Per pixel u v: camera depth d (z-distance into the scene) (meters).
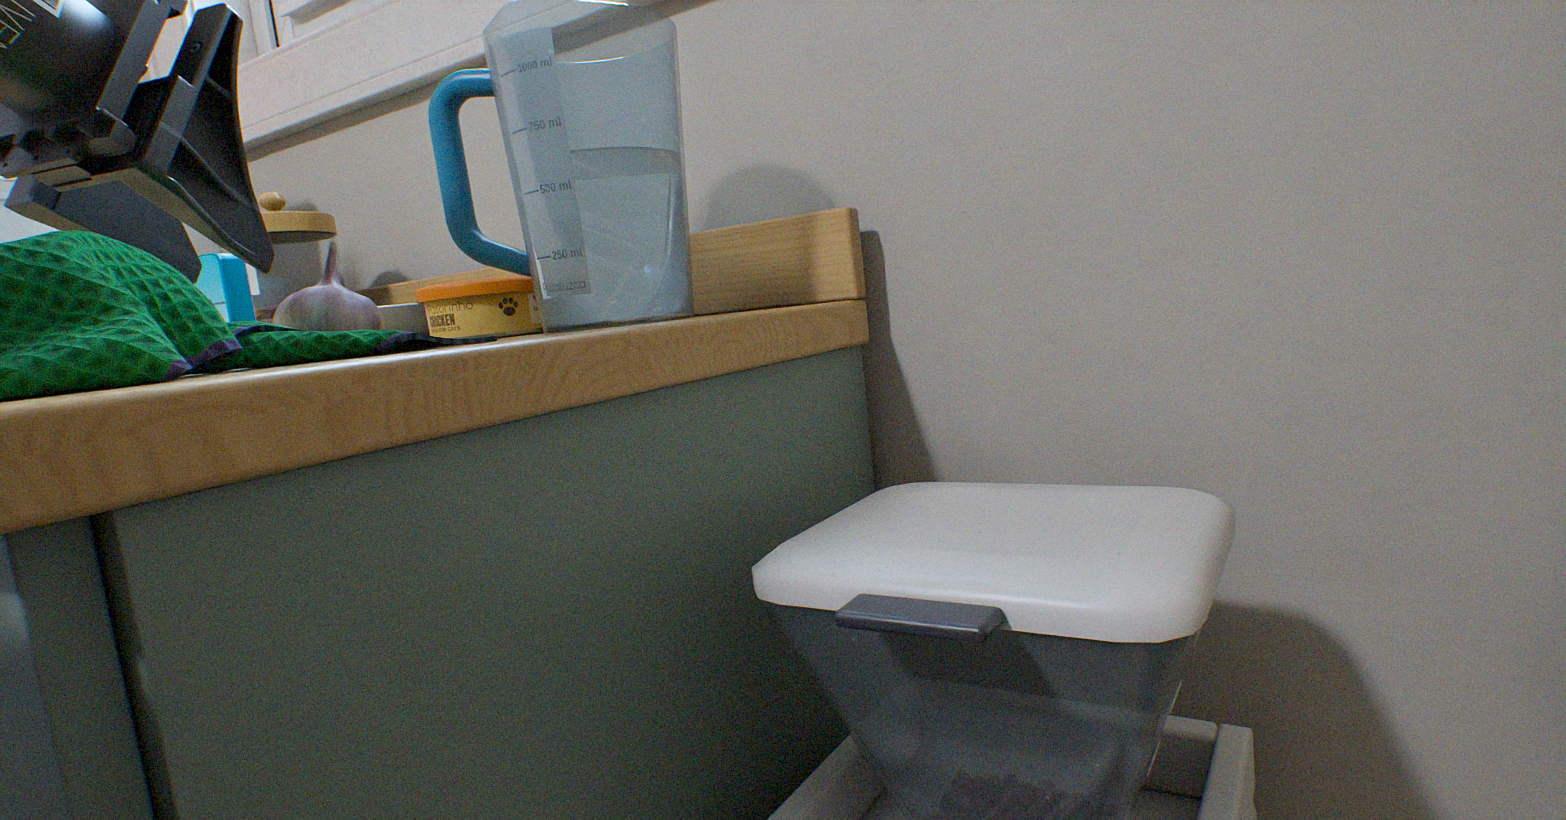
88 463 0.217
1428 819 0.476
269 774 0.260
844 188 0.593
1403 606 0.465
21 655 0.227
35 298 0.279
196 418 0.238
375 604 0.289
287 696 0.265
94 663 0.233
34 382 0.260
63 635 0.228
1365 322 0.452
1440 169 0.425
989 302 0.554
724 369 0.443
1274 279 0.470
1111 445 0.529
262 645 0.259
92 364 0.269
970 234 0.552
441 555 0.311
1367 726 0.483
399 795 0.296
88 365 0.268
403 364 0.291
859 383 0.585
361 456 0.286
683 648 0.424
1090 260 0.517
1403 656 0.469
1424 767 0.473
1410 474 0.453
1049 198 0.523
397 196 0.841
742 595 0.466
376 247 0.871
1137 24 0.483
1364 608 0.474
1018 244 0.538
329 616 0.276
